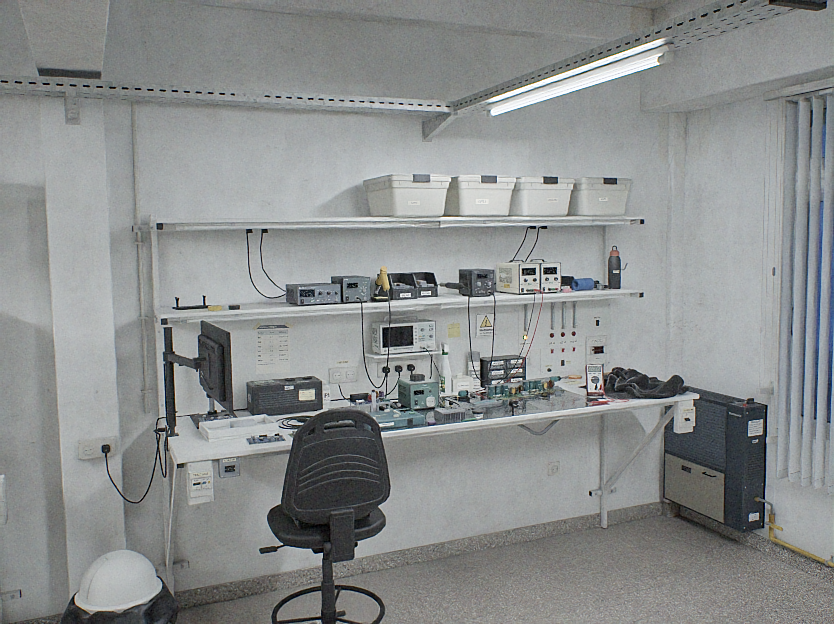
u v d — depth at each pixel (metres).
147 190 3.598
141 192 3.589
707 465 4.499
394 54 4.023
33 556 3.528
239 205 3.770
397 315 3.989
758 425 4.268
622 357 4.758
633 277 4.744
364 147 3.998
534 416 3.590
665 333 4.877
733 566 4.184
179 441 3.211
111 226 3.549
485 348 4.299
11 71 3.342
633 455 4.448
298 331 3.869
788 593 3.863
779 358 4.209
